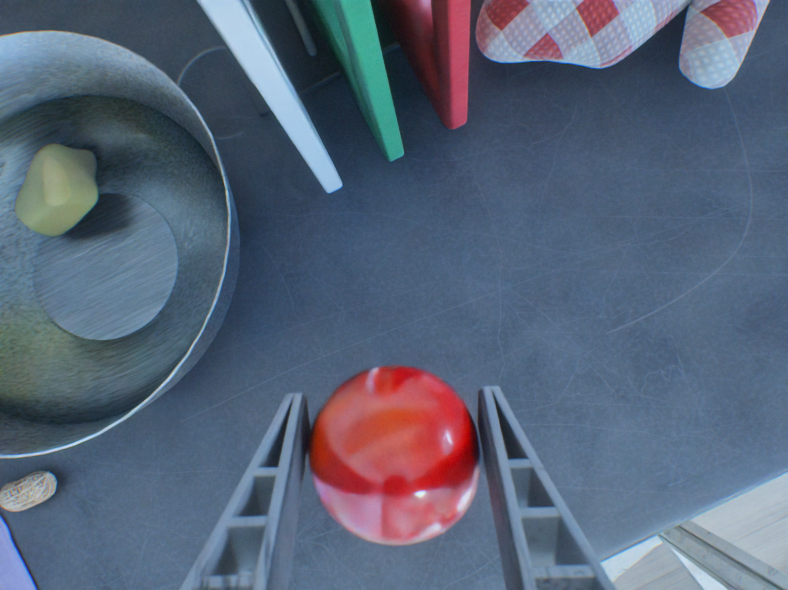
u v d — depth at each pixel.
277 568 0.122
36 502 0.367
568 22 0.341
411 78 0.390
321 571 0.357
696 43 0.342
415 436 0.143
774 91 0.367
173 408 0.377
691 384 0.350
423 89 0.388
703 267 0.358
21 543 0.376
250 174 0.392
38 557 0.373
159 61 0.408
